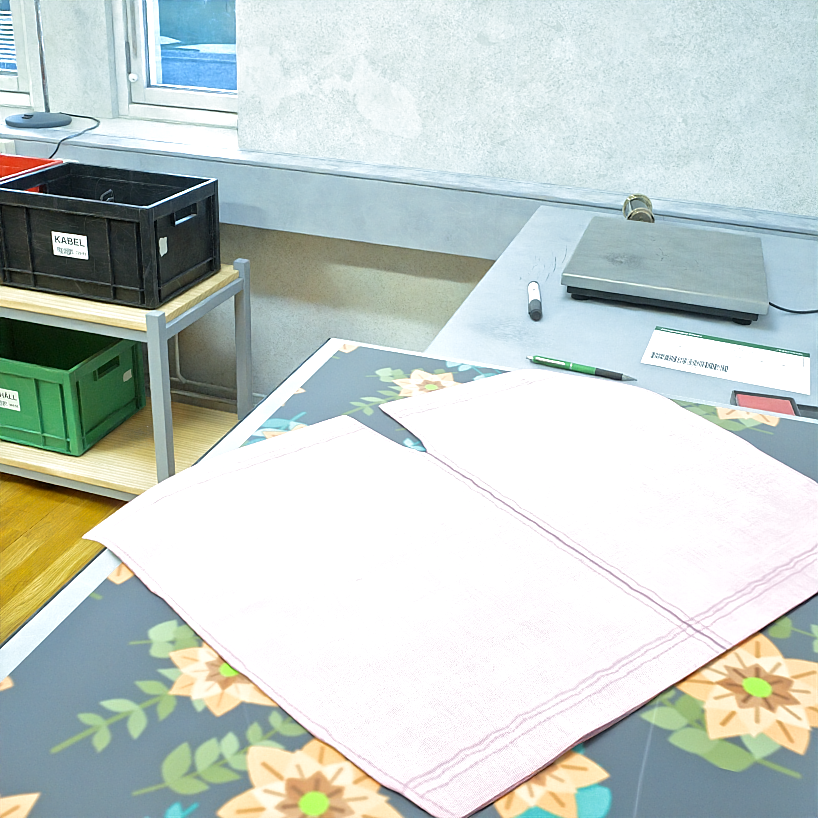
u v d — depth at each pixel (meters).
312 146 2.250
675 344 1.288
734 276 1.439
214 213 2.142
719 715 0.427
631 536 0.554
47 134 2.358
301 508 0.564
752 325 1.375
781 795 0.386
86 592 0.490
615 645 0.465
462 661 0.449
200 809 0.367
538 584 0.507
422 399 0.708
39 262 2.014
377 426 0.670
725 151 1.976
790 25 1.842
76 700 0.416
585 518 0.569
